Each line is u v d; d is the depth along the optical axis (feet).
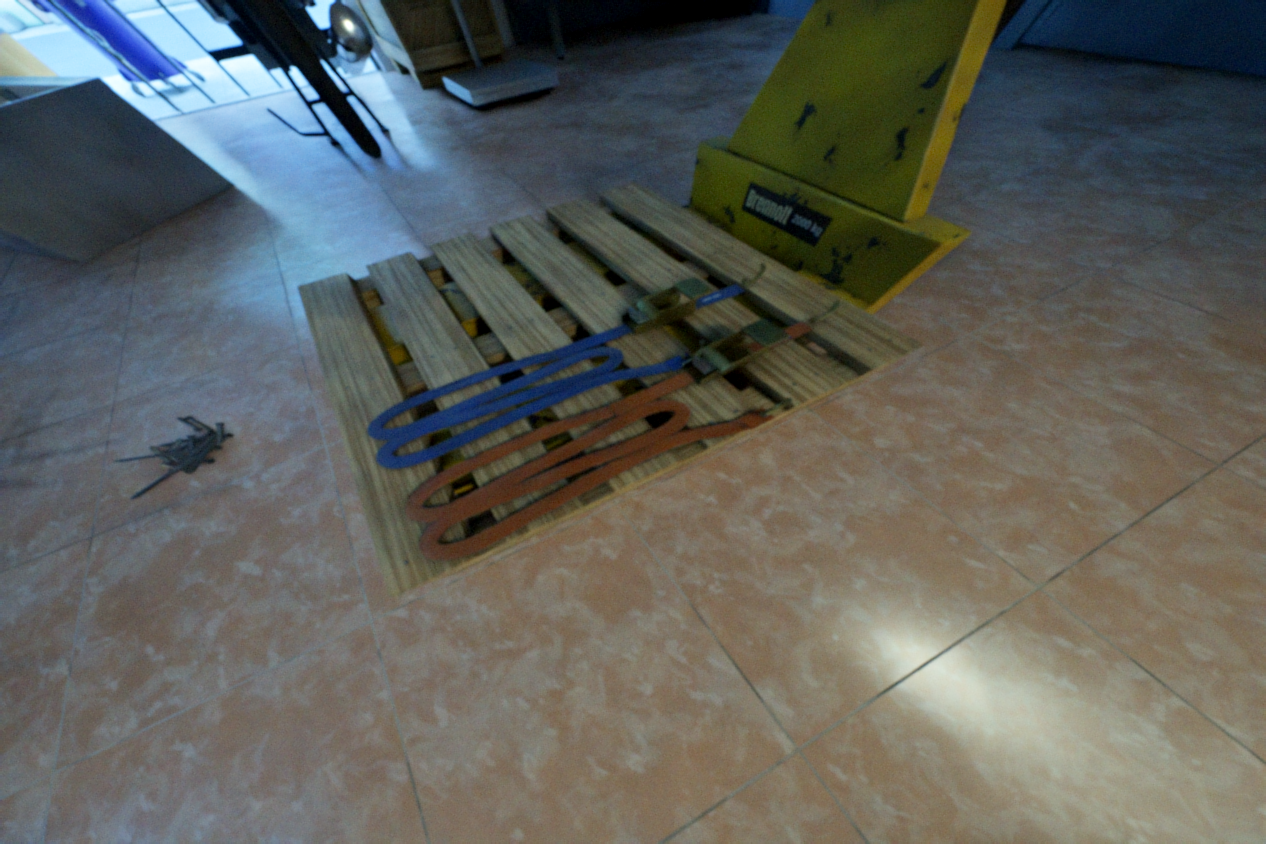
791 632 1.111
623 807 0.933
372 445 1.200
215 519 1.478
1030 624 1.075
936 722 0.974
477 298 1.587
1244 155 2.331
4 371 2.114
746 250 1.625
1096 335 1.638
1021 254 1.978
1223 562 1.123
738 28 4.973
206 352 2.065
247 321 2.195
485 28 4.173
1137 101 2.859
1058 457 1.345
